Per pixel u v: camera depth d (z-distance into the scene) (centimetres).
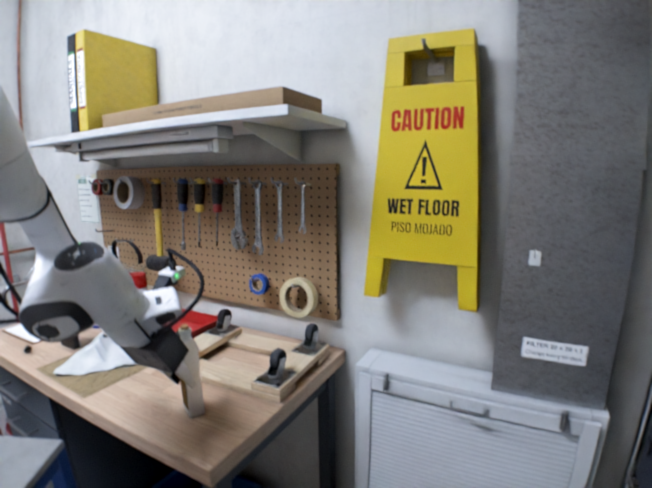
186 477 137.6
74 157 156.8
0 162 39.6
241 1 106.4
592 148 69.1
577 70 67.6
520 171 75.7
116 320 58.5
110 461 116.3
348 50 95.6
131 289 59.3
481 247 90.6
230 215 120.2
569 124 70.1
